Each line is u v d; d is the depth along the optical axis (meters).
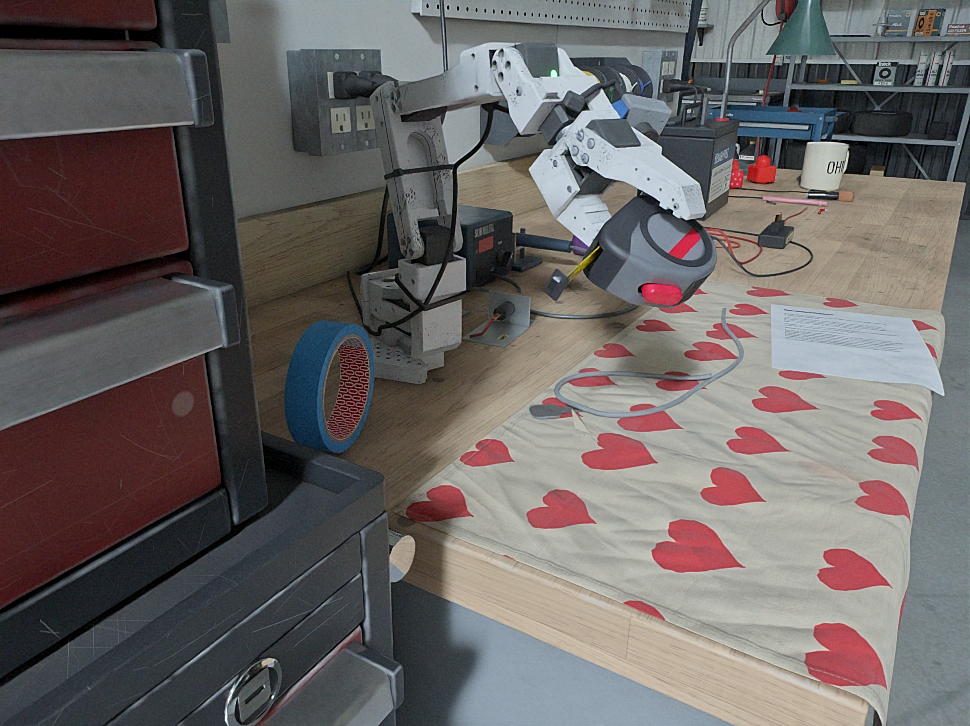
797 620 0.410
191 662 0.271
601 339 0.804
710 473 0.541
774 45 1.743
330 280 0.994
